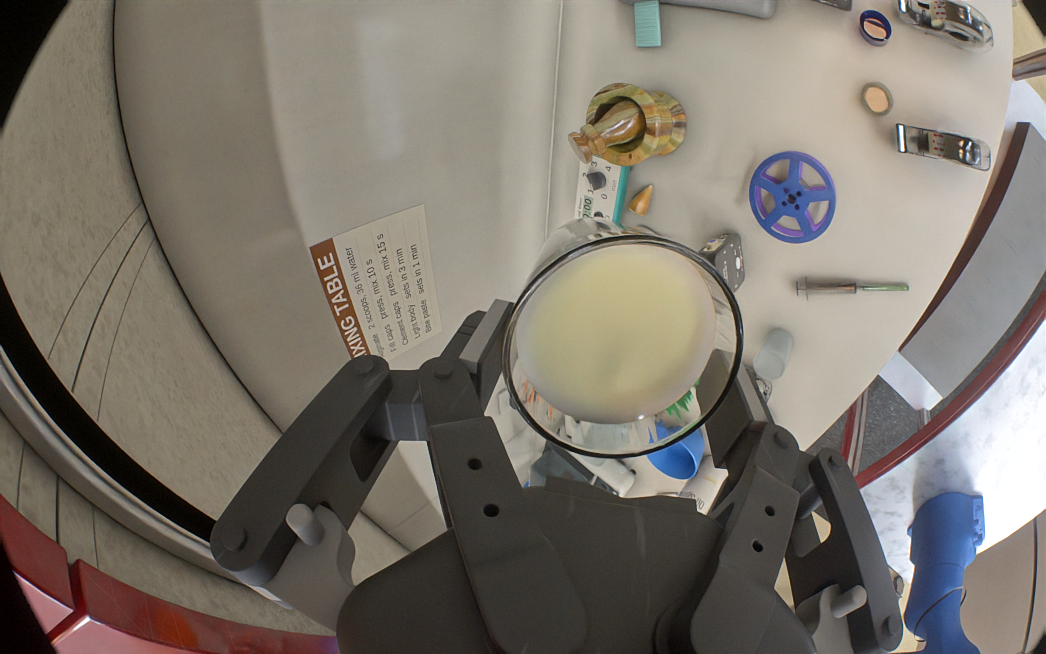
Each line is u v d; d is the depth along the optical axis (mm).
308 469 51
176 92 123
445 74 309
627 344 111
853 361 305
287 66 190
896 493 374
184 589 59
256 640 70
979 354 432
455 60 305
